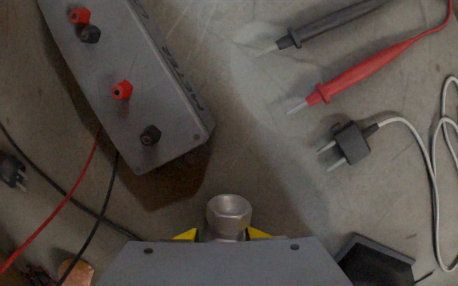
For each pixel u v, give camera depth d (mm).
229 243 190
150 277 142
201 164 261
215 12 214
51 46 240
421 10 183
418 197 244
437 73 200
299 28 199
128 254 169
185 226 289
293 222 271
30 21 232
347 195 253
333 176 248
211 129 226
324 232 271
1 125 280
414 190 242
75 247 333
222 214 223
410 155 230
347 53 210
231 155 254
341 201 256
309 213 265
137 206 289
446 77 199
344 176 247
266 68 224
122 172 277
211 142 253
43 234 338
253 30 215
